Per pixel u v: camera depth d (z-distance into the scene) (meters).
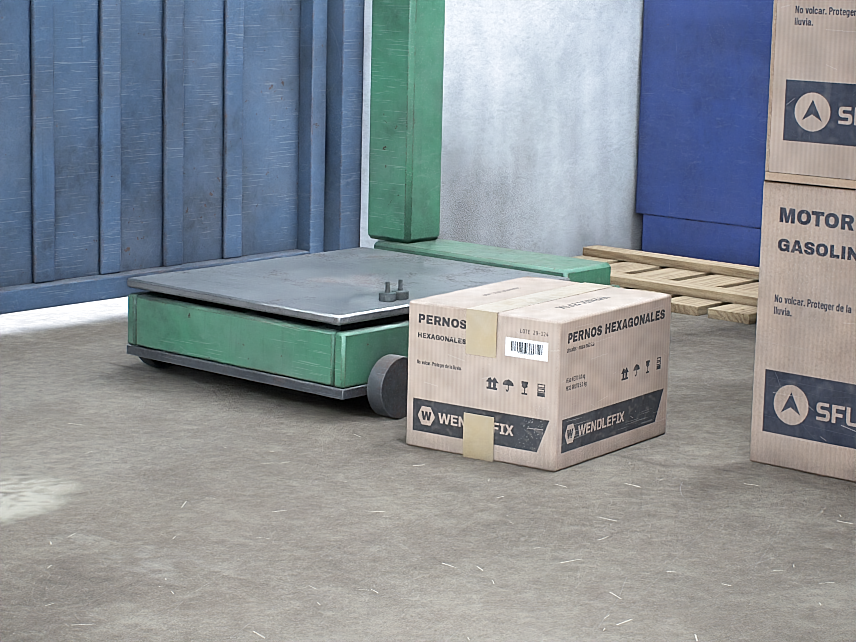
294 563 2.424
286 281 3.379
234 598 2.293
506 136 4.498
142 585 2.330
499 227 4.520
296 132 4.241
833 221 2.821
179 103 3.989
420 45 3.697
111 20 3.843
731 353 3.718
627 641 2.184
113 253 3.917
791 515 2.678
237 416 3.147
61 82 3.790
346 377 3.107
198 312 3.284
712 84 4.682
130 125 3.921
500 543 2.524
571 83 4.638
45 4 3.729
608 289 3.093
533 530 2.582
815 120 2.815
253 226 4.186
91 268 3.896
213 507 2.650
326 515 2.626
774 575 2.423
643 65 4.793
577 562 2.455
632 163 4.842
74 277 3.870
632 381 3.002
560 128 4.630
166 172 3.988
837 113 2.794
